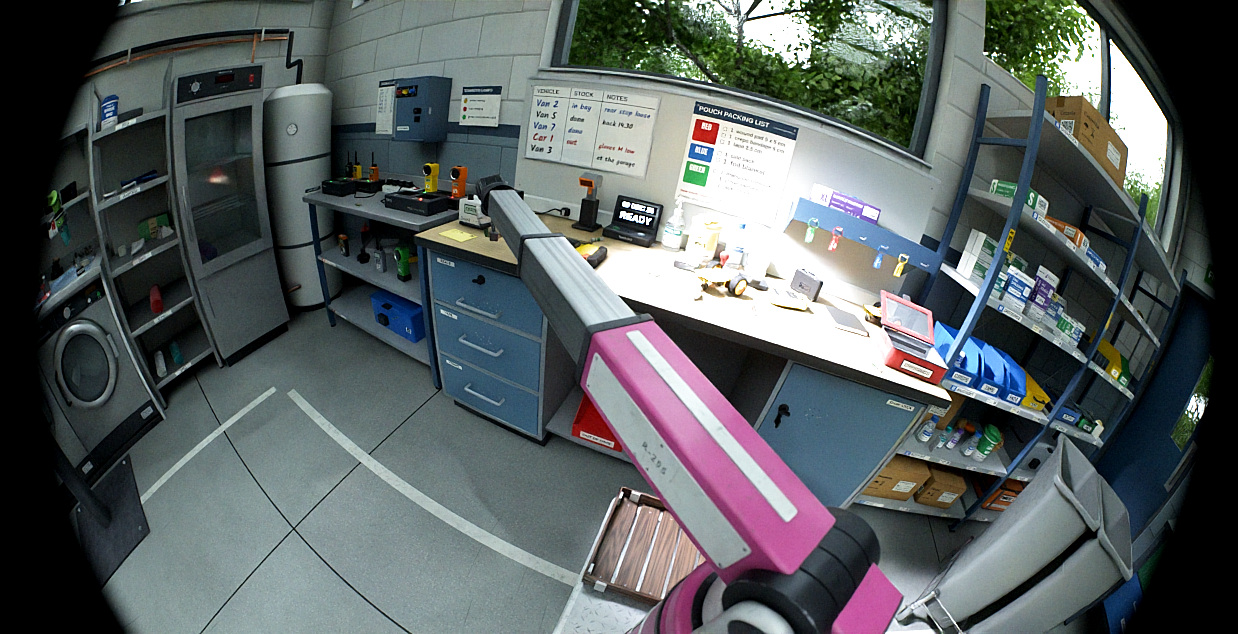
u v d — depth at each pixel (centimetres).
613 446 133.0
